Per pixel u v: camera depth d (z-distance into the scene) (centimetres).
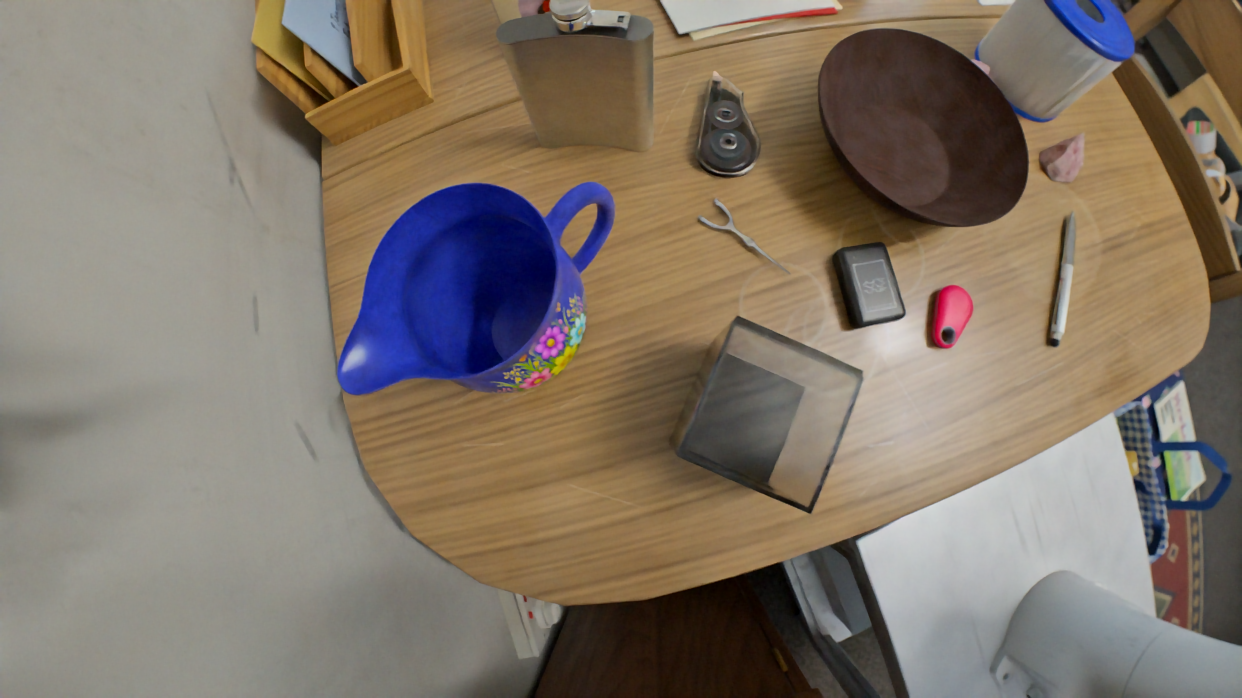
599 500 27.3
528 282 29.0
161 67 18.8
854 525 25.4
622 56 21.2
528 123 31.7
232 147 25.8
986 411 25.3
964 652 32.1
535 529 27.4
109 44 14.4
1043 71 22.9
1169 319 23.9
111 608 11.5
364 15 28.4
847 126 29.0
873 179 28.2
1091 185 26.3
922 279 27.1
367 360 17.6
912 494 25.2
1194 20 18.4
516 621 50.5
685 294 28.6
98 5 13.0
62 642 8.7
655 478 27.2
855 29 30.4
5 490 8.5
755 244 28.0
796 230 28.4
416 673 30.8
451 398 29.2
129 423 15.3
